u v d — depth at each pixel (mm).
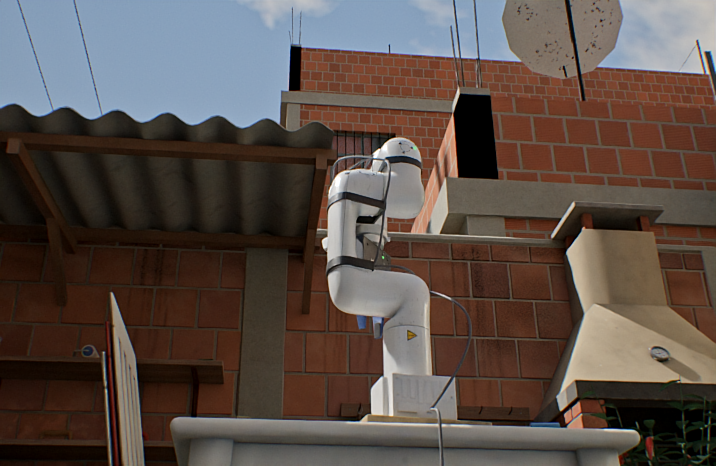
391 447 1269
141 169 3454
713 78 4801
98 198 3736
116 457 1351
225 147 3153
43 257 3932
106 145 3098
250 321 3898
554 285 4171
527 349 3997
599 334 3616
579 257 4015
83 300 3855
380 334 1706
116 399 1424
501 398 3879
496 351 3976
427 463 1266
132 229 3967
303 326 3919
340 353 3882
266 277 4008
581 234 4002
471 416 3788
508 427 1264
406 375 1328
